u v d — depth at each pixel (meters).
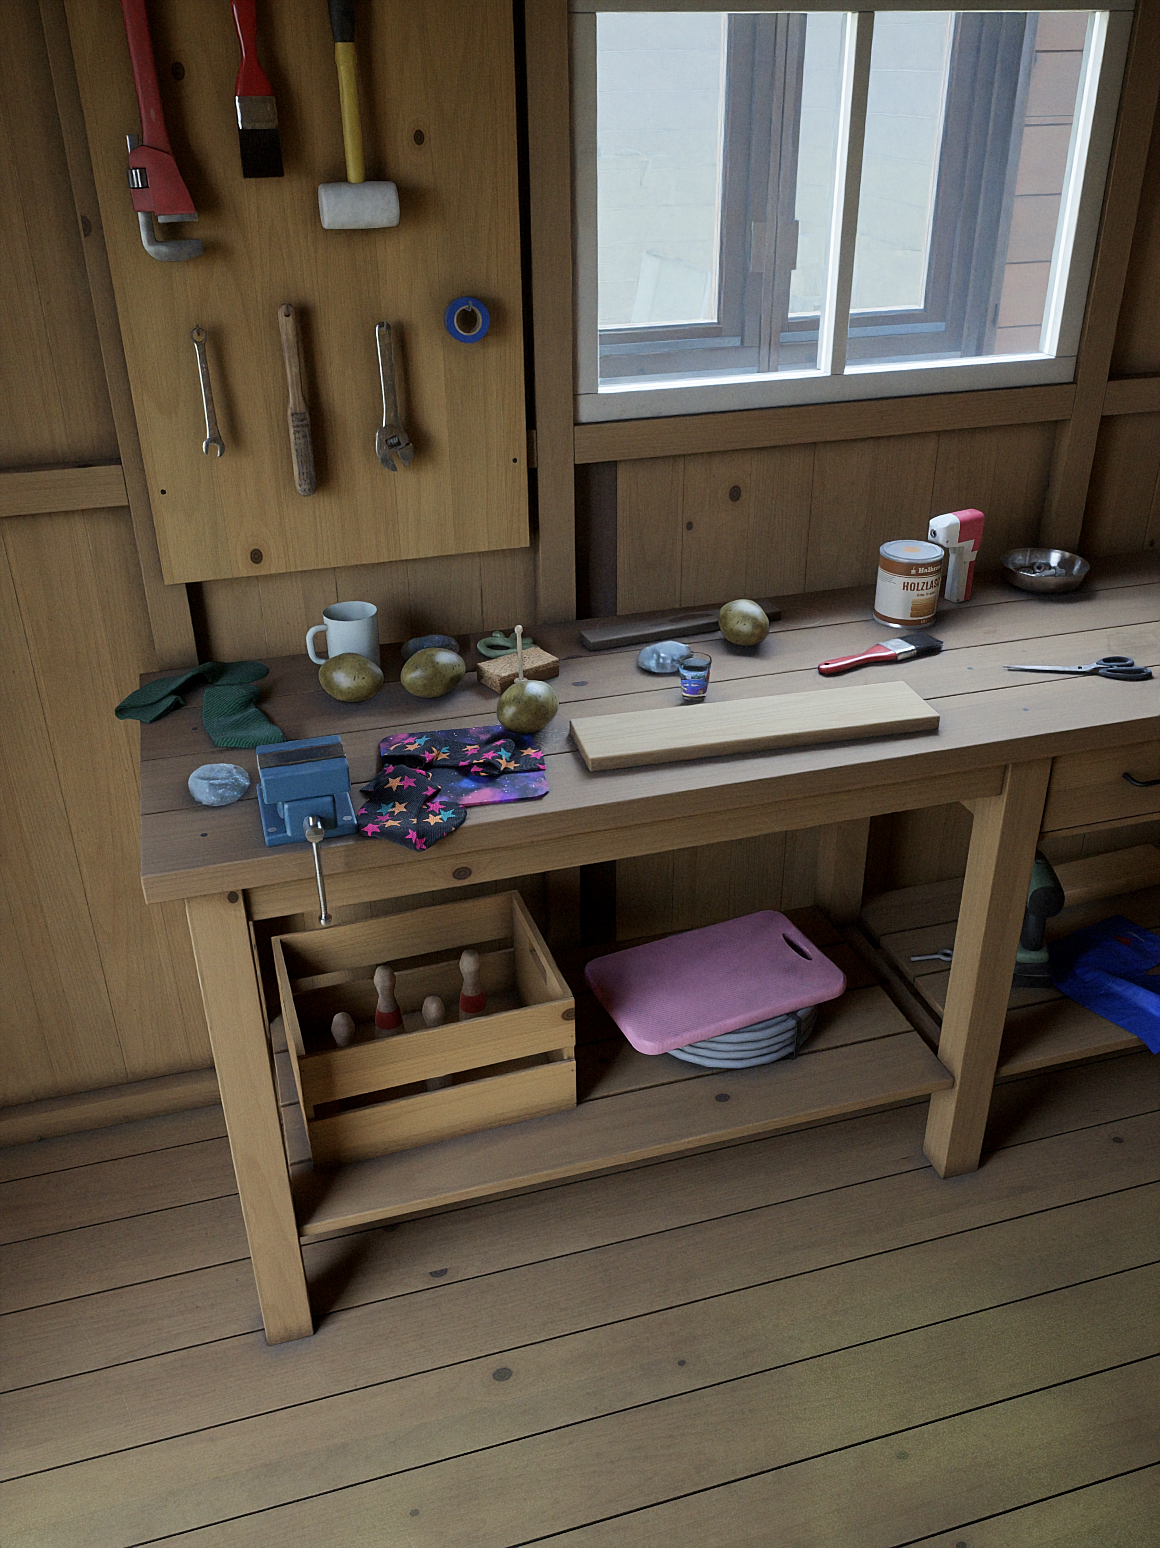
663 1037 2.104
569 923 2.496
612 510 2.177
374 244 1.830
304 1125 2.098
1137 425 2.395
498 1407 1.906
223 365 1.847
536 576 2.178
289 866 1.579
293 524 1.978
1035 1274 2.102
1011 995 2.368
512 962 2.345
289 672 2.027
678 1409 1.900
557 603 2.182
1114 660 2.033
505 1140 2.066
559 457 2.067
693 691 1.914
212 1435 1.871
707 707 1.857
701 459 2.180
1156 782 1.943
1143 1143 2.350
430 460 1.993
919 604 2.135
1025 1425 1.873
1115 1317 2.030
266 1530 1.750
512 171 1.838
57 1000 2.302
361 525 2.009
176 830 1.620
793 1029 2.198
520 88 1.842
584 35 1.811
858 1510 1.767
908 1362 1.964
